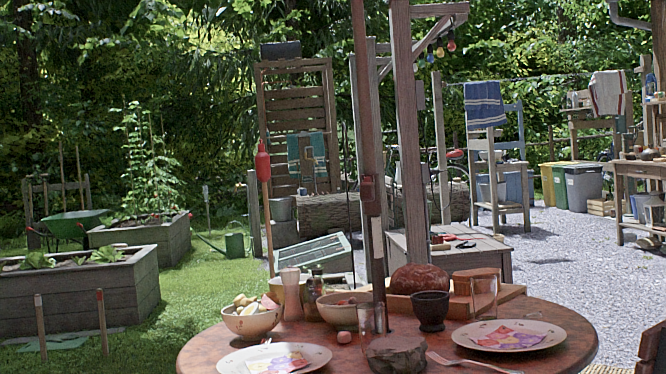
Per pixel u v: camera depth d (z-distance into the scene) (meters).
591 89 6.621
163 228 7.345
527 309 1.867
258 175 3.325
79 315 4.961
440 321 1.729
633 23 6.730
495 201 7.800
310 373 1.497
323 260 4.859
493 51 12.237
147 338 4.648
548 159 12.606
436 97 6.540
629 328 4.042
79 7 14.356
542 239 7.310
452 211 7.854
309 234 7.888
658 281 5.096
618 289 4.997
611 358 3.585
